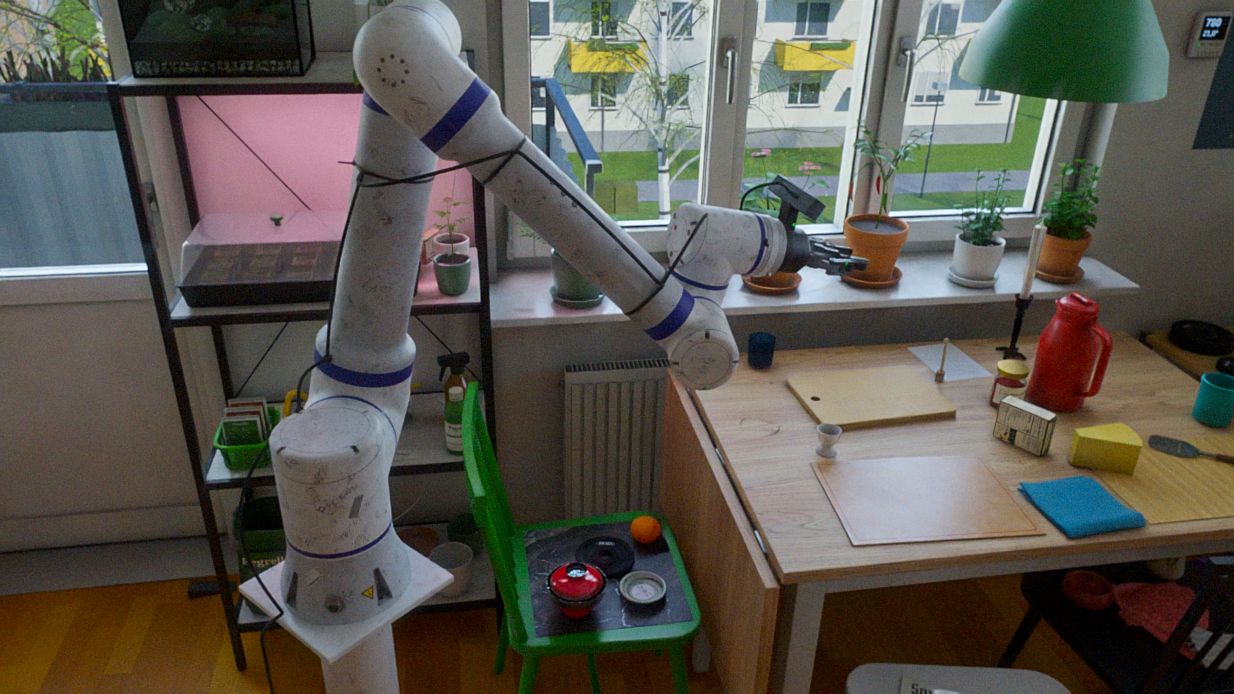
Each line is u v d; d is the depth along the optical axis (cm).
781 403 207.4
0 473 254.9
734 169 242.8
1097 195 254.7
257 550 219.5
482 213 188.6
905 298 233.4
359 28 173.7
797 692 178.1
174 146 208.2
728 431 196.4
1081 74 148.4
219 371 234.2
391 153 131.8
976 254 235.8
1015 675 176.2
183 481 265.6
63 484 259.6
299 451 131.0
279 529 217.7
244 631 226.1
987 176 234.4
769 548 163.9
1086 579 198.6
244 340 231.7
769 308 227.9
